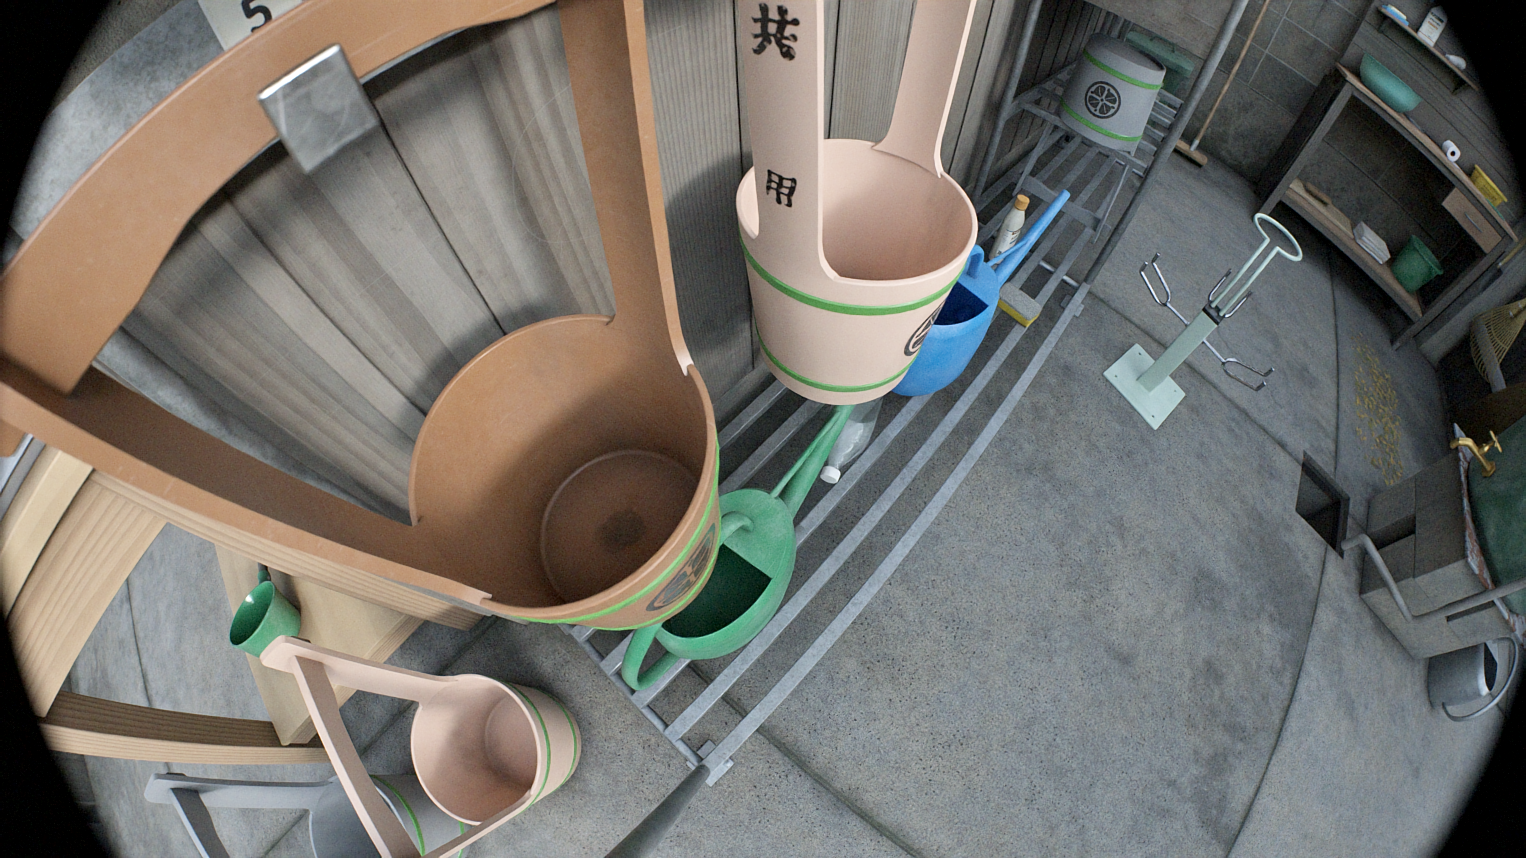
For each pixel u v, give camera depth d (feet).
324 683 1.293
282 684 1.961
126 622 2.450
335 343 1.043
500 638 2.806
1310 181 4.881
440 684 2.001
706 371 2.766
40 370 0.173
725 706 2.661
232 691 2.386
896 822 2.318
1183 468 3.334
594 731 2.567
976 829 2.265
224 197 0.621
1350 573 2.773
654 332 1.155
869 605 2.940
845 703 2.665
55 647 0.582
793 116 0.888
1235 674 2.539
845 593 2.978
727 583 2.680
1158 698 2.538
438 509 1.079
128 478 0.269
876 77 2.154
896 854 2.224
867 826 2.314
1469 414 2.632
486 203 1.201
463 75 0.913
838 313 1.406
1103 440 3.462
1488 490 1.517
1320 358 3.956
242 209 0.677
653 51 1.261
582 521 1.649
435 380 1.413
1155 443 3.445
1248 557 2.948
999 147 4.193
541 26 0.969
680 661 2.488
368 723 2.454
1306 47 3.681
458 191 1.110
